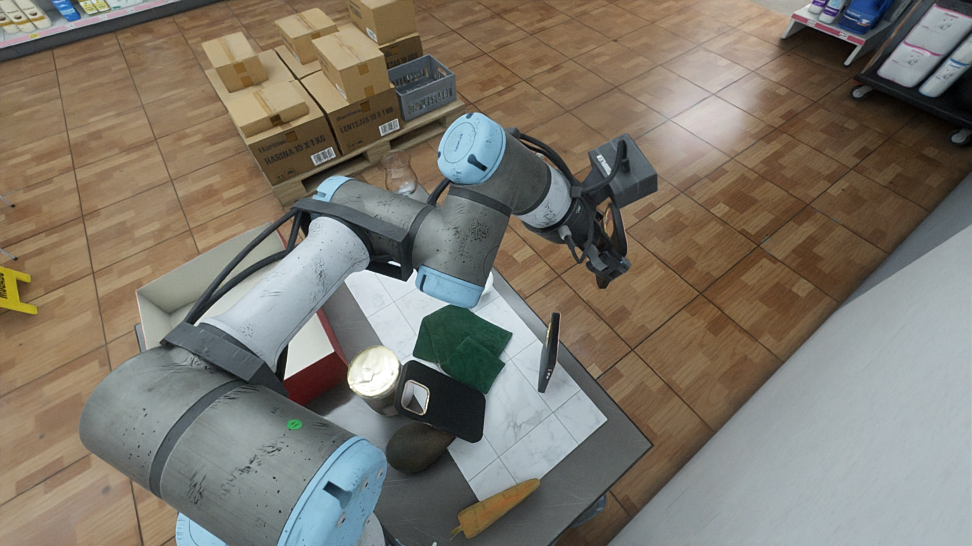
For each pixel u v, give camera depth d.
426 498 0.562
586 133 2.473
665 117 2.553
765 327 1.713
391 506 0.557
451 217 0.344
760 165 2.283
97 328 1.769
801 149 2.353
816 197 2.136
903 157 2.298
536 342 0.691
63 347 1.720
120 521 1.353
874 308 1.271
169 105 2.724
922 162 2.272
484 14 3.396
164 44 3.204
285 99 1.924
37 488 1.414
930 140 2.377
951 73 2.231
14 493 1.406
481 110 2.627
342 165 2.315
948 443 0.471
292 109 1.902
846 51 2.957
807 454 0.735
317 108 1.988
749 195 2.152
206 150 2.447
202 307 0.301
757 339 1.682
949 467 0.437
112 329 1.765
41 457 1.471
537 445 0.597
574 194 0.409
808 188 2.173
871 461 0.560
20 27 3.032
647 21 3.273
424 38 3.182
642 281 1.855
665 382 1.588
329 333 0.637
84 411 0.231
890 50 2.892
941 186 2.163
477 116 0.334
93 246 2.034
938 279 1.028
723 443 1.266
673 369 1.616
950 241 1.264
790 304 1.773
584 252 0.394
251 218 2.123
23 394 1.607
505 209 0.352
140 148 2.470
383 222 0.349
